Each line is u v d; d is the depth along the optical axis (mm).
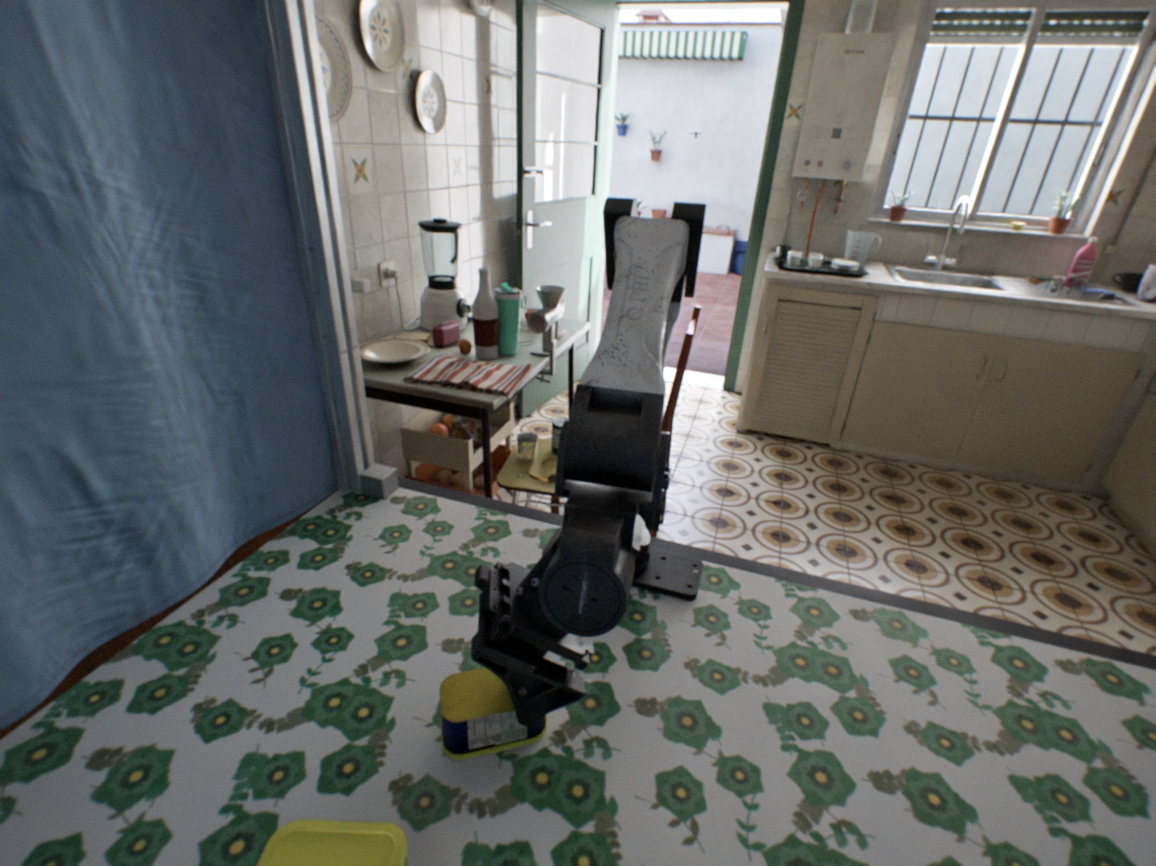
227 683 556
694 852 443
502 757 503
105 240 507
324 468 827
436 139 2125
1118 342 2466
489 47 2353
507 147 2659
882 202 3077
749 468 2818
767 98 6529
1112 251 2768
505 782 484
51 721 512
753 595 701
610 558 355
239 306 654
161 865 418
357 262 1843
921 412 2820
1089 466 2681
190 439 631
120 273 524
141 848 427
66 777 470
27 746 491
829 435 3012
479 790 477
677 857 439
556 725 533
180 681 555
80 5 465
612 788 484
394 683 565
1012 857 451
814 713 558
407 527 787
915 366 2741
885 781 500
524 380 1735
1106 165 2726
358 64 1691
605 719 541
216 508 685
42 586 523
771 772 503
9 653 496
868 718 556
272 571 697
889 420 2884
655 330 451
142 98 525
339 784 476
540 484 1759
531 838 446
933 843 457
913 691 586
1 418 471
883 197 3066
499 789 478
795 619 668
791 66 2881
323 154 665
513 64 2568
